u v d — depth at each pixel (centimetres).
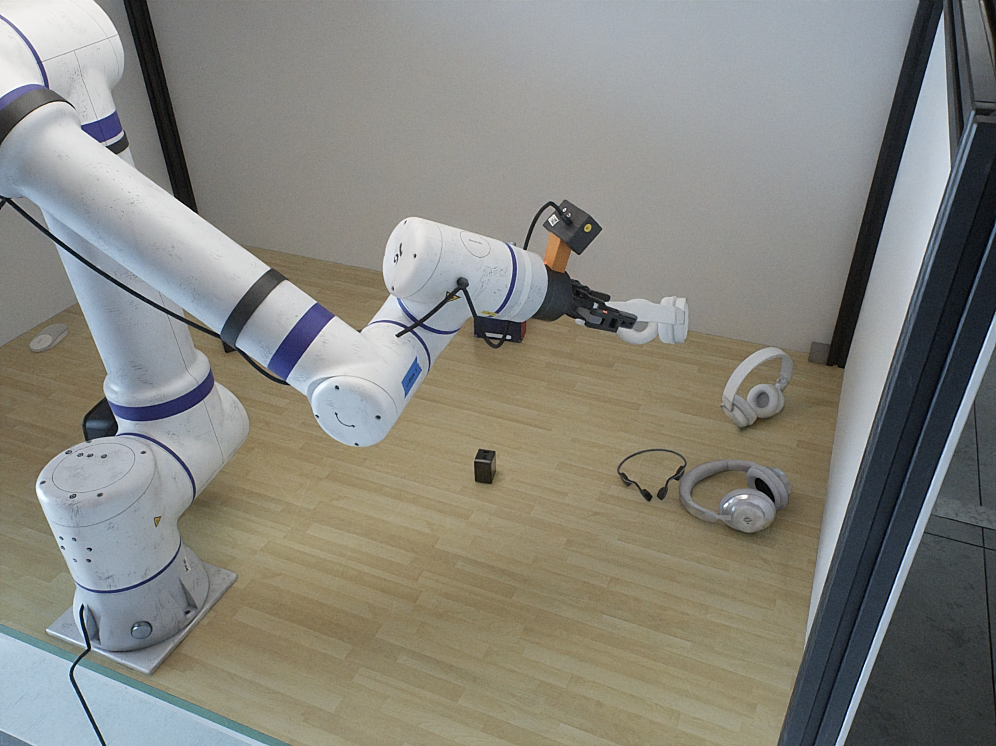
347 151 216.2
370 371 94.5
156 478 121.0
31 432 174.1
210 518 151.9
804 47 161.4
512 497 155.3
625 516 150.7
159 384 124.2
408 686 122.0
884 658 215.9
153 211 91.8
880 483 56.2
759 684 121.6
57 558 144.4
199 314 94.3
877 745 196.2
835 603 63.3
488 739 114.9
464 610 133.4
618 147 186.6
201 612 132.6
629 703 119.2
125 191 91.3
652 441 168.5
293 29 203.5
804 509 151.6
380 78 201.1
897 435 53.8
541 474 160.5
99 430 144.5
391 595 136.2
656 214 191.5
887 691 207.9
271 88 215.2
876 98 161.1
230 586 138.1
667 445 167.3
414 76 197.3
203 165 238.4
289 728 116.8
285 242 241.6
